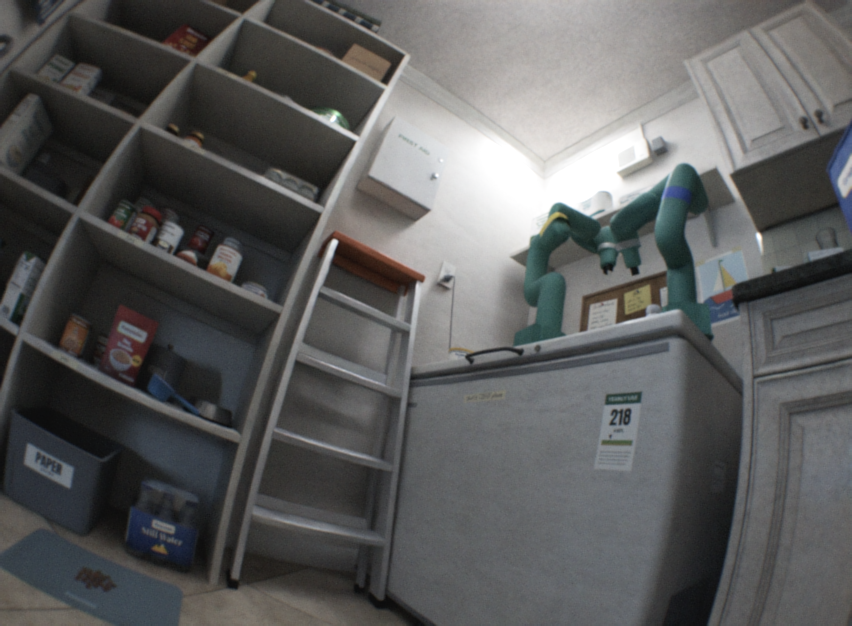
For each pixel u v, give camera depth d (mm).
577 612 534
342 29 1399
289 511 1036
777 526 384
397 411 1300
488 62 1821
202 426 831
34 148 740
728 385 776
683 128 1544
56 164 927
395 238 1724
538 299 1174
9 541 335
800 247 906
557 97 1919
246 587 800
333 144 1296
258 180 1043
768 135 815
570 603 557
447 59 1858
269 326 1151
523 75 1845
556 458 766
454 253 1888
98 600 384
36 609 242
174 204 1198
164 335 1124
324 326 1466
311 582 1024
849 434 335
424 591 877
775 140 784
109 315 1016
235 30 1101
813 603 253
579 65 1681
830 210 811
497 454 916
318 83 1396
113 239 809
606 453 670
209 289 978
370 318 1418
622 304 1561
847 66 533
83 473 623
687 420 589
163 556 690
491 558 769
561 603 571
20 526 409
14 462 503
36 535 427
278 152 1378
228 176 1036
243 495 1151
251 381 1064
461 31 1670
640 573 487
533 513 744
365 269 1569
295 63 1304
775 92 794
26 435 544
